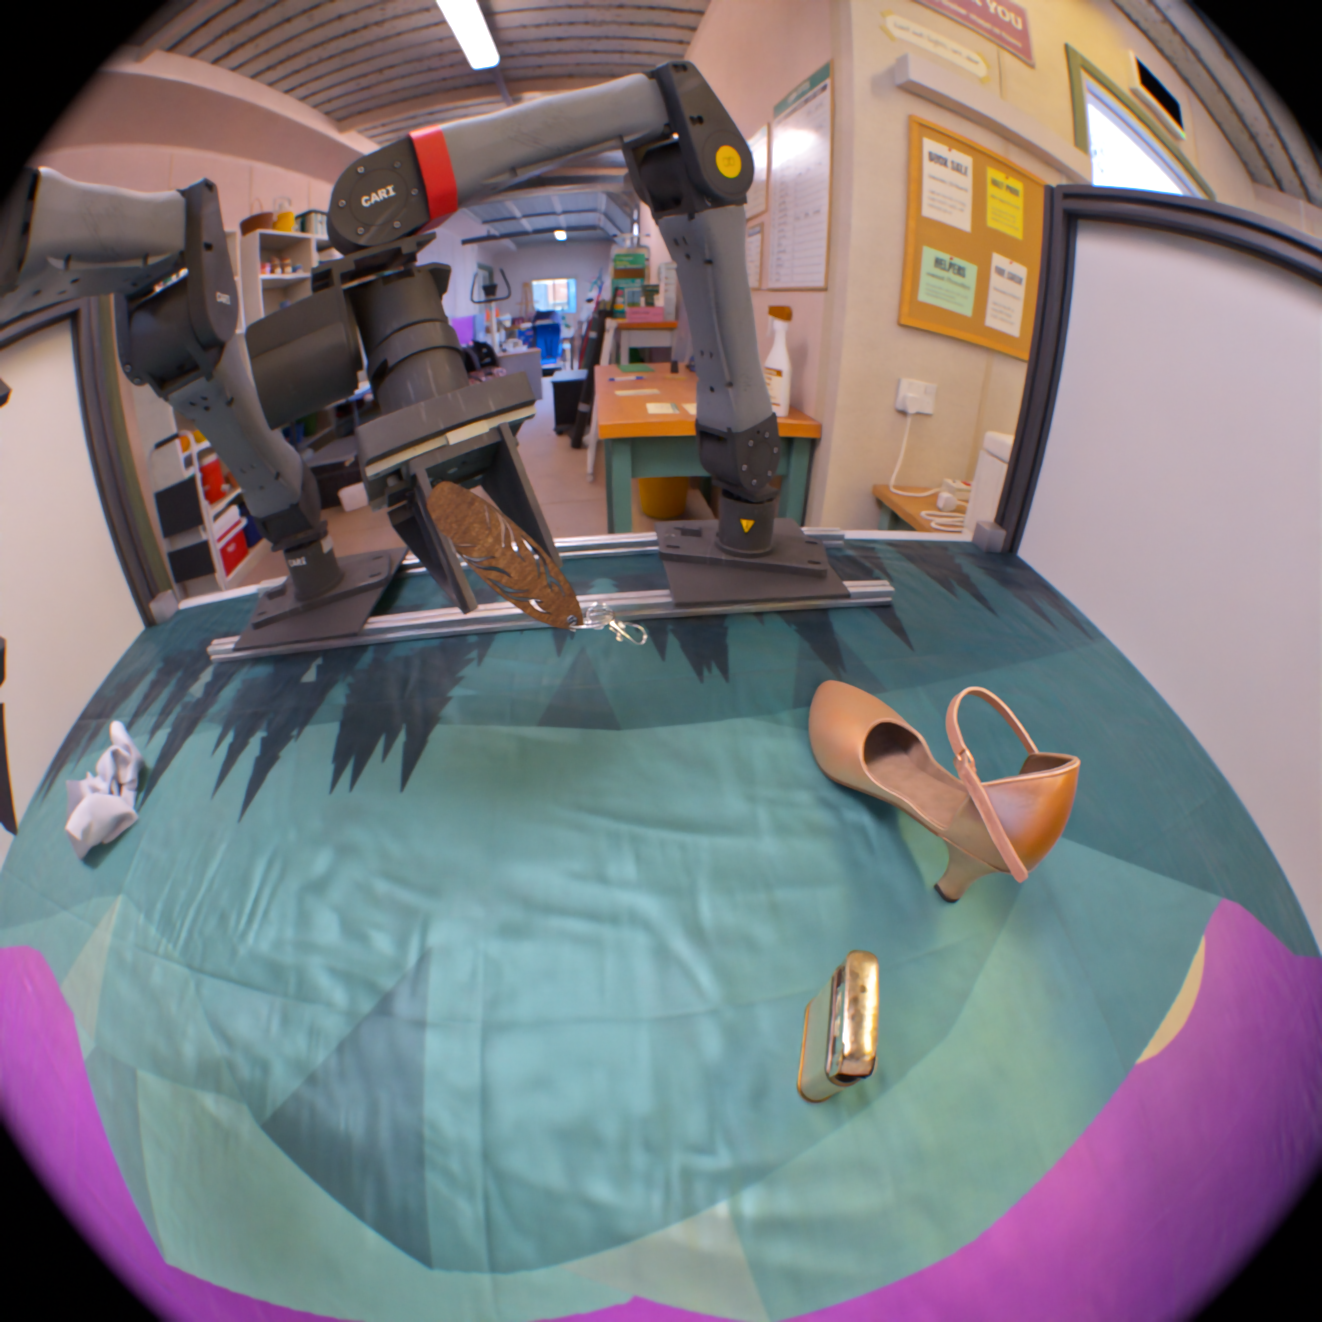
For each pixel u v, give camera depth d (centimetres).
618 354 423.8
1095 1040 17.5
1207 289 21.6
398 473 24.2
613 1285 11.2
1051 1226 9.6
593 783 34.5
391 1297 8.0
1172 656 39.6
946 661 45.8
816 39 59.9
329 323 19.1
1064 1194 10.8
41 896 14.6
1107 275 35.8
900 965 24.0
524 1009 22.3
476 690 41.6
